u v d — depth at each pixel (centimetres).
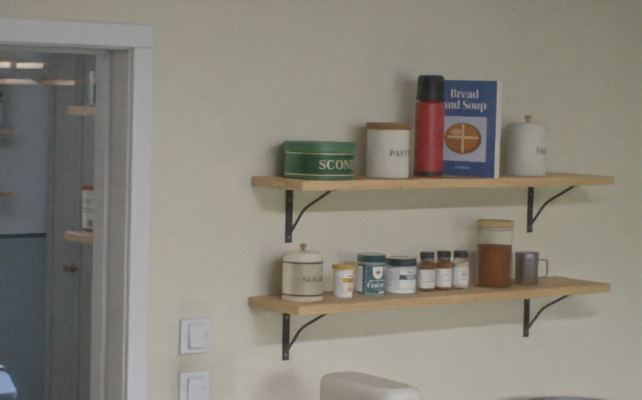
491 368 476.4
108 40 390.6
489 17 466.7
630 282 510.3
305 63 428.2
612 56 498.6
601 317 503.3
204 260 413.1
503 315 477.9
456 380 468.3
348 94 437.6
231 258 418.1
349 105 438.0
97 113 407.6
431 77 436.7
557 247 489.6
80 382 815.7
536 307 485.9
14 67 559.9
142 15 397.4
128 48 395.7
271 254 425.7
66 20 383.6
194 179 409.7
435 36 454.9
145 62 397.2
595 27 493.2
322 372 438.5
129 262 398.6
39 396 842.6
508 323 479.3
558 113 486.1
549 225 487.0
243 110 417.3
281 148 425.3
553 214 487.7
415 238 455.3
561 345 493.4
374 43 441.8
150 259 403.4
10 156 823.7
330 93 433.9
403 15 447.3
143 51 396.6
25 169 829.2
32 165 831.5
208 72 410.1
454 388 468.0
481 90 443.8
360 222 443.0
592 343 501.6
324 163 410.7
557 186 487.9
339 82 435.5
